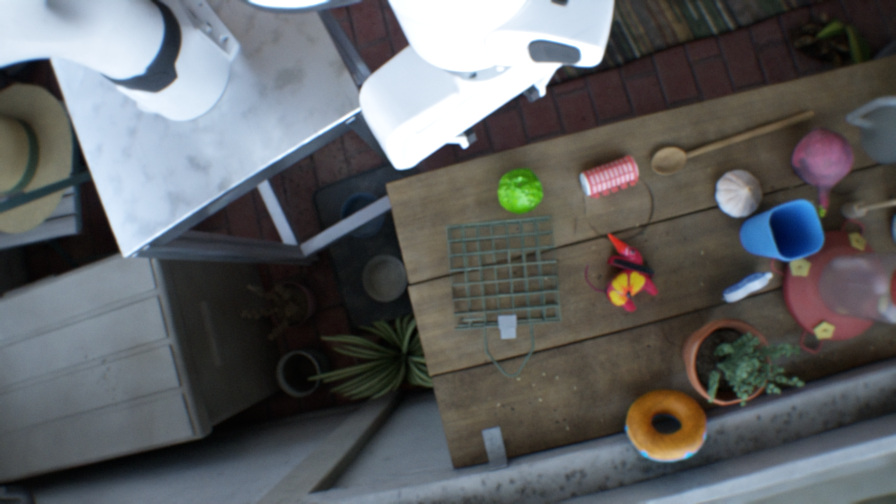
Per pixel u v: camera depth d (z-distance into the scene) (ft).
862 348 2.042
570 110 4.845
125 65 1.894
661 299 2.169
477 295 2.278
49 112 3.900
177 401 3.432
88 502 3.331
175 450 4.614
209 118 2.423
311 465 2.928
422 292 2.310
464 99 1.238
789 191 2.113
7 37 1.413
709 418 2.044
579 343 2.213
